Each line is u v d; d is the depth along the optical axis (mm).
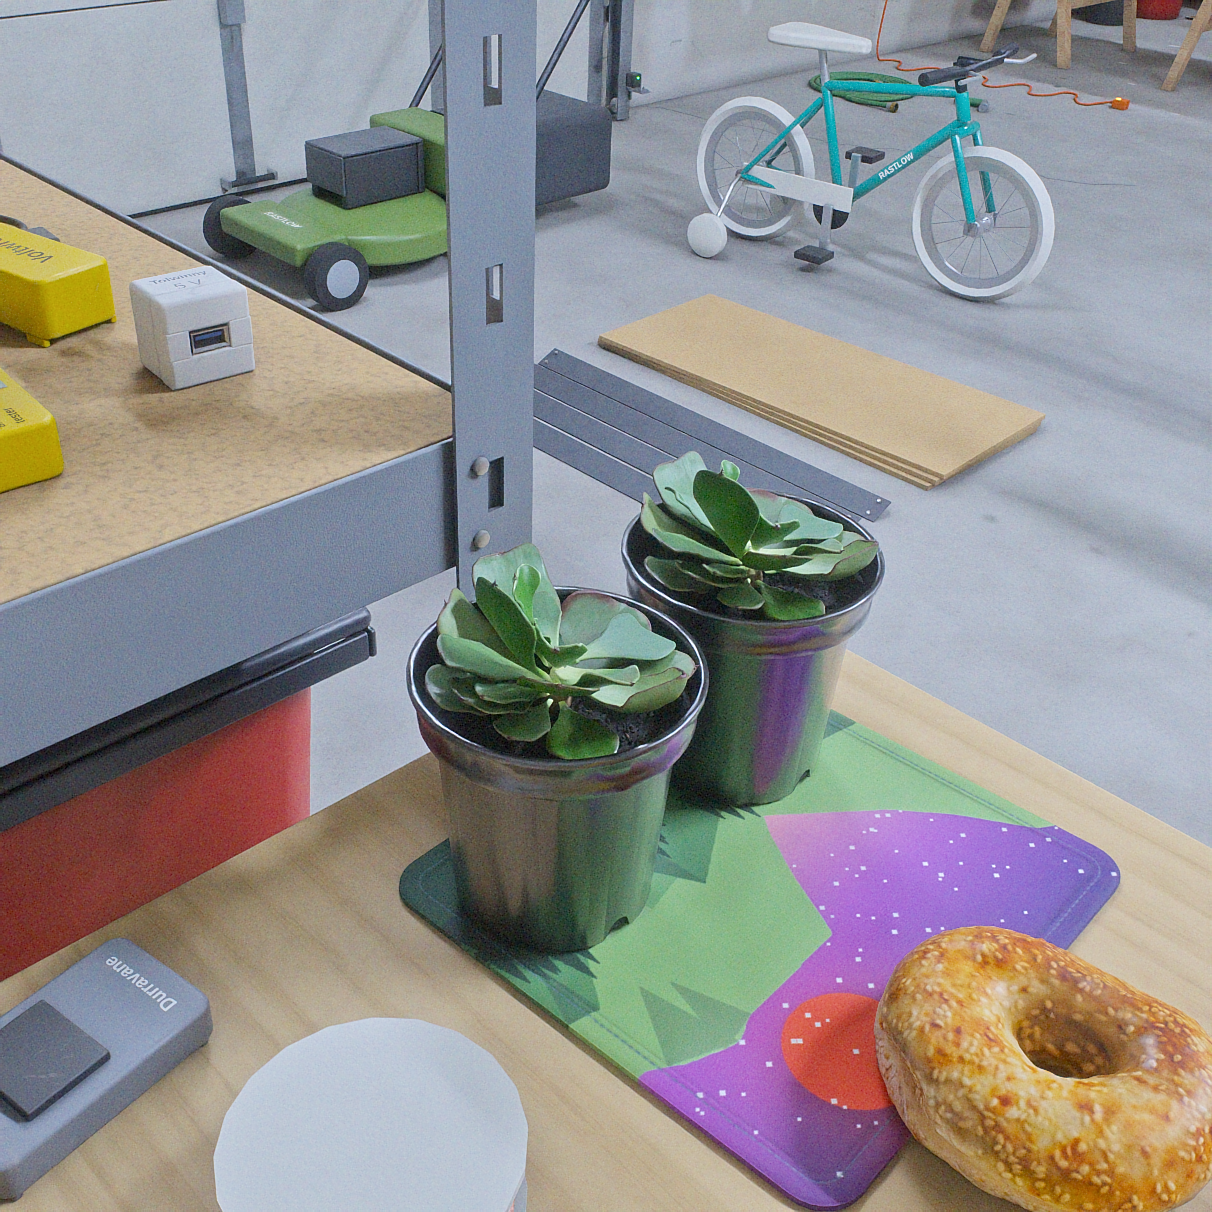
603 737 395
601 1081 398
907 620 2233
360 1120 352
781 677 458
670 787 502
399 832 481
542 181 3636
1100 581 2355
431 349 3070
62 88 3443
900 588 2313
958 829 489
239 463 493
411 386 552
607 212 3920
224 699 607
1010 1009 388
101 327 590
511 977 425
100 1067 375
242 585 470
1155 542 2472
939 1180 375
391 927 444
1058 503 2581
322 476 487
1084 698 2074
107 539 447
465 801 407
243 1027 409
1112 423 2879
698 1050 405
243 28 3709
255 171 3913
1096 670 2136
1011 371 3086
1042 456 2740
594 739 394
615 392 2894
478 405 508
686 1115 387
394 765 1888
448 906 449
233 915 446
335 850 472
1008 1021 386
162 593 448
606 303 3339
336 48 3930
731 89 5198
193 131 3733
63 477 480
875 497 2525
